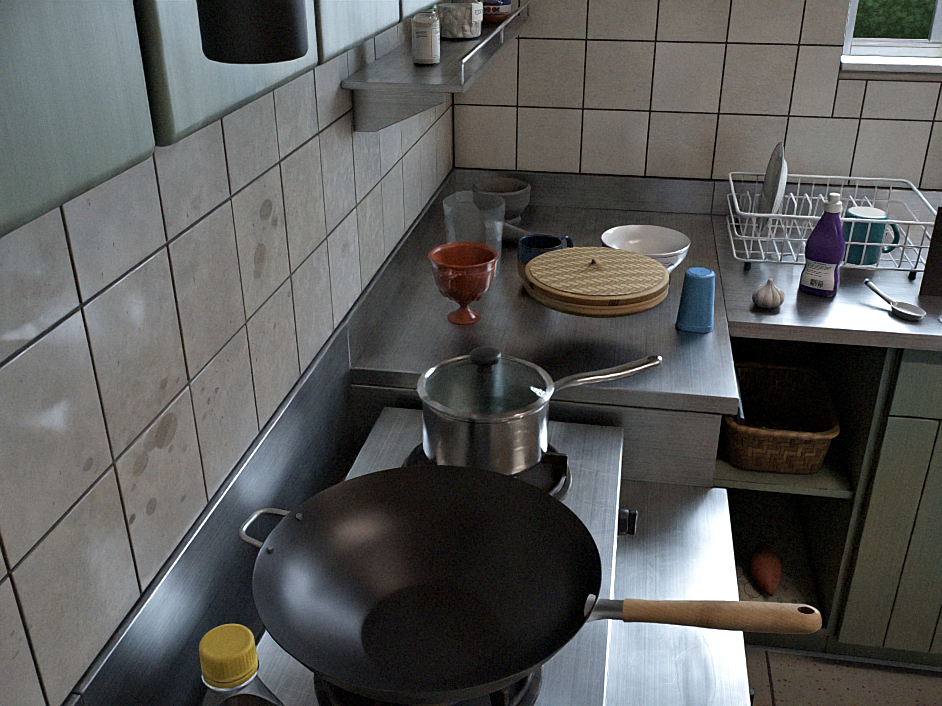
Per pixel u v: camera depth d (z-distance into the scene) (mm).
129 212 819
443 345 1561
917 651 1919
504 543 1035
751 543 2210
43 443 721
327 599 970
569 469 1310
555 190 2216
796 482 1845
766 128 2080
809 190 2116
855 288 1779
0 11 121
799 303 1716
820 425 1942
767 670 2015
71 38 136
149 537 898
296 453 1270
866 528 1811
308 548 996
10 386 677
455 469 1071
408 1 325
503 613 979
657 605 847
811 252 1720
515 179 2127
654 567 1299
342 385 1456
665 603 847
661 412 1427
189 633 983
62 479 750
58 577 754
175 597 945
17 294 677
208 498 1024
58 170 136
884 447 1729
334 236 1387
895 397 1682
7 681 699
